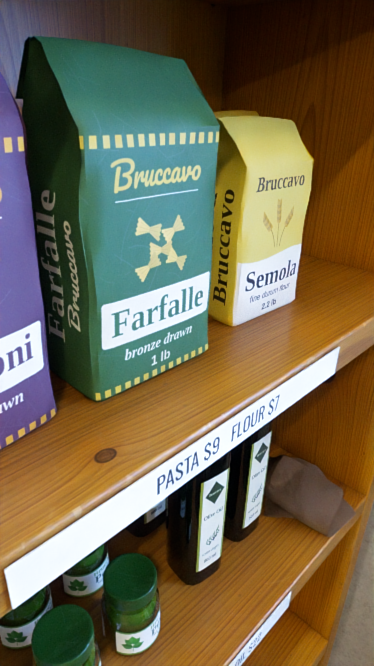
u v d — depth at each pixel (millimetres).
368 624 954
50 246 305
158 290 326
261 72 628
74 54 258
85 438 295
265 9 598
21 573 226
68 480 263
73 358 329
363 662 996
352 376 671
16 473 266
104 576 484
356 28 532
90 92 259
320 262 633
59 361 346
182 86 311
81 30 502
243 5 617
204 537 541
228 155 403
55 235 296
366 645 975
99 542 263
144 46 564
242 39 633
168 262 323
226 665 498
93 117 256
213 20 626
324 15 552
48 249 308
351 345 454
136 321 321
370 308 496
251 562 607
